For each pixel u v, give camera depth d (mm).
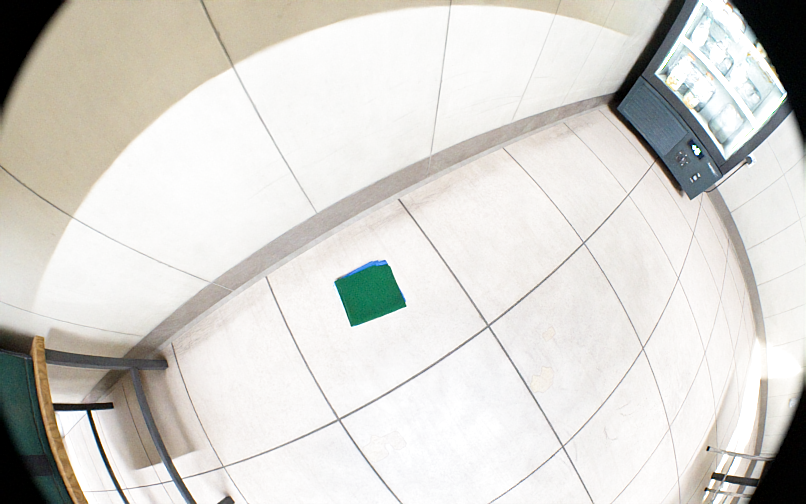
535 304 531
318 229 554
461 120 479
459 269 562
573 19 275
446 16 230
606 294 530
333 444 441
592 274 550
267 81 211
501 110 512
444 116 441
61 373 188
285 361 500
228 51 151
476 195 624
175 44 106
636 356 468
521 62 375
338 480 411
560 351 492
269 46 174
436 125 456
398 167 521
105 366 265
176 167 218
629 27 304
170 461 291
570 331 506
